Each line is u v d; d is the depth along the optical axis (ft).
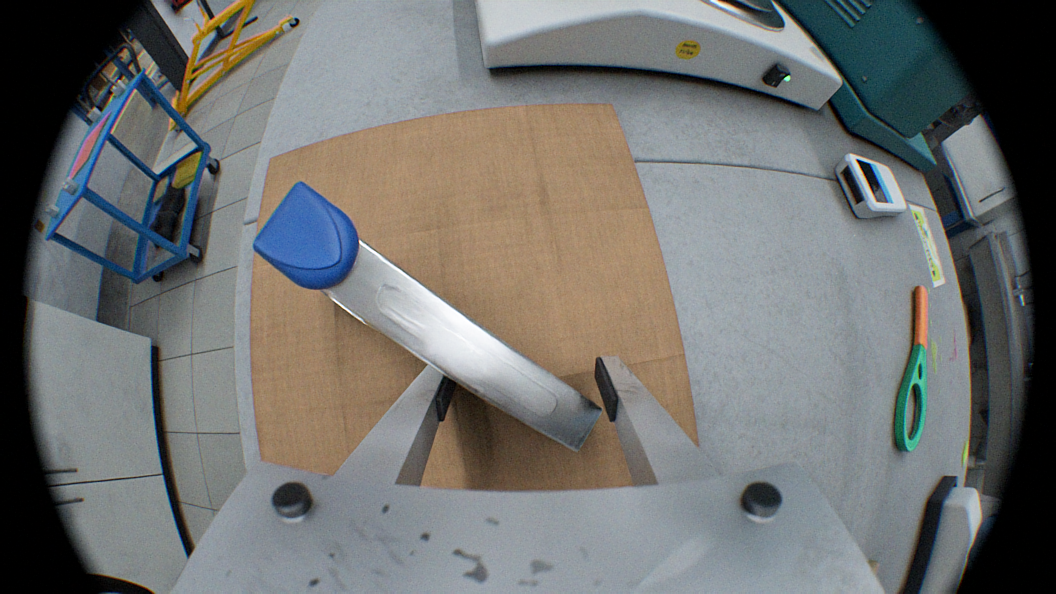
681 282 0.555
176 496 2.695
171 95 3.950
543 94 0.611
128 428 2.046
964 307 2.244
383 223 0.528
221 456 2.934
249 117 3.790
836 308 0.576
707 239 0.574
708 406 0.519
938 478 0.521
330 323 0.493
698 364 0.531
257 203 0.533
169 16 1.955
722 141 0.626
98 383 1.619
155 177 2.825
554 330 0.514
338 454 0.459
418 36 0.635
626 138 0.603
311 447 0.456
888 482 0.511
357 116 0.579
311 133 0.567
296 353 0.481
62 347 1.030
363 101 0.587
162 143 3.664
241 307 0.496
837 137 0.700
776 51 0.490
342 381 0.479
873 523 0.488
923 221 0.711
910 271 0.640
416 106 0.589
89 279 1.966
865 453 0.522
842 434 0.526
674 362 0.518
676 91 0.645
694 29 0.480
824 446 0.519
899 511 0.495
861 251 0.617
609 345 0.516
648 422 0.317
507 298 0.518
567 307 0.522
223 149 3.667
